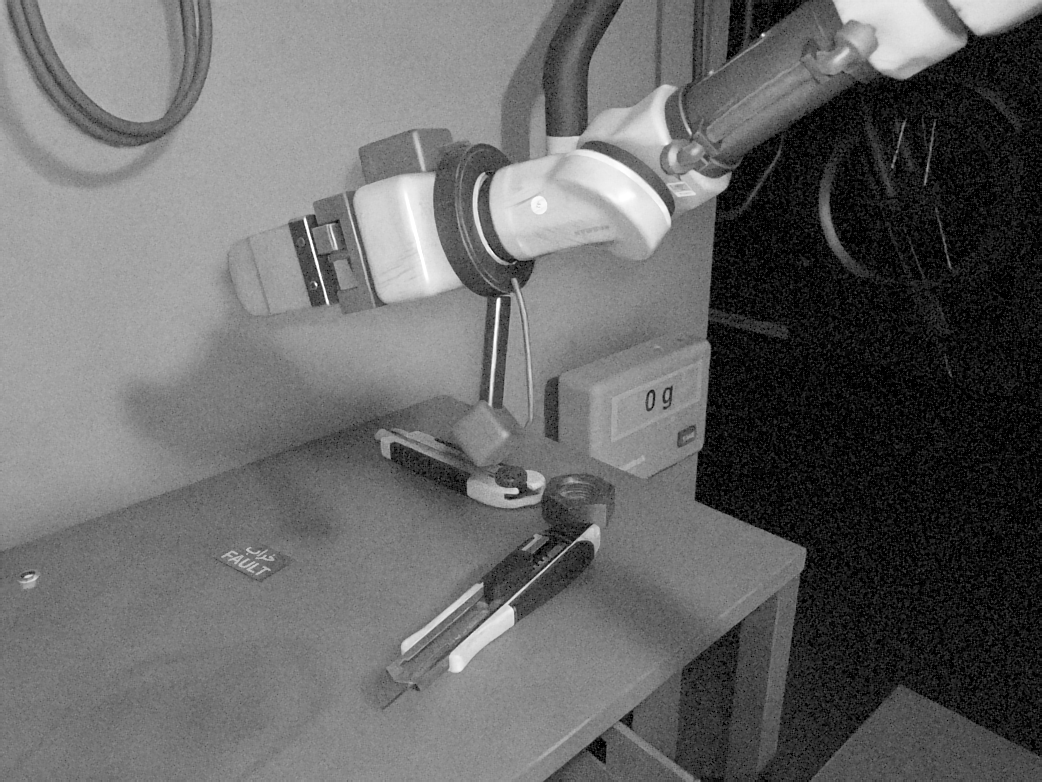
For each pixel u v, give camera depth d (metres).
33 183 0.545
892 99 2.113
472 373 0.871
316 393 0.743
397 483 0.672
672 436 1.012
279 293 0.389
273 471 0.694
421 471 0.679
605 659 0.475
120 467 0.636
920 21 0.245
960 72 1.997
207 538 0.599
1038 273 2.006
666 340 1.018
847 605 1.887
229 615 0.517
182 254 0.626
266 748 0.417
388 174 0.387
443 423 0.778
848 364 3.303
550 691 0.452
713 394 2.558
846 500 2.271
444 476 0.658
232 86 0.619
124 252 0.597
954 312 2.215
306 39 0.649
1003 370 1.860
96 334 0.598
